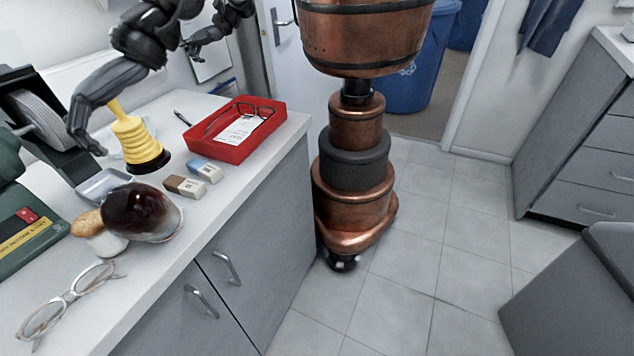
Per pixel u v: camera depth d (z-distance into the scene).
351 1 0.618
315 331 1.170
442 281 1.307
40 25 0.622
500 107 1.706
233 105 0.759
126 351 0.430
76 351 0.352
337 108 0.937
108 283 0.421
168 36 0.334
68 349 0.354
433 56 2.164
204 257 0.545
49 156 0.531
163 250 0.462
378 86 2.460
